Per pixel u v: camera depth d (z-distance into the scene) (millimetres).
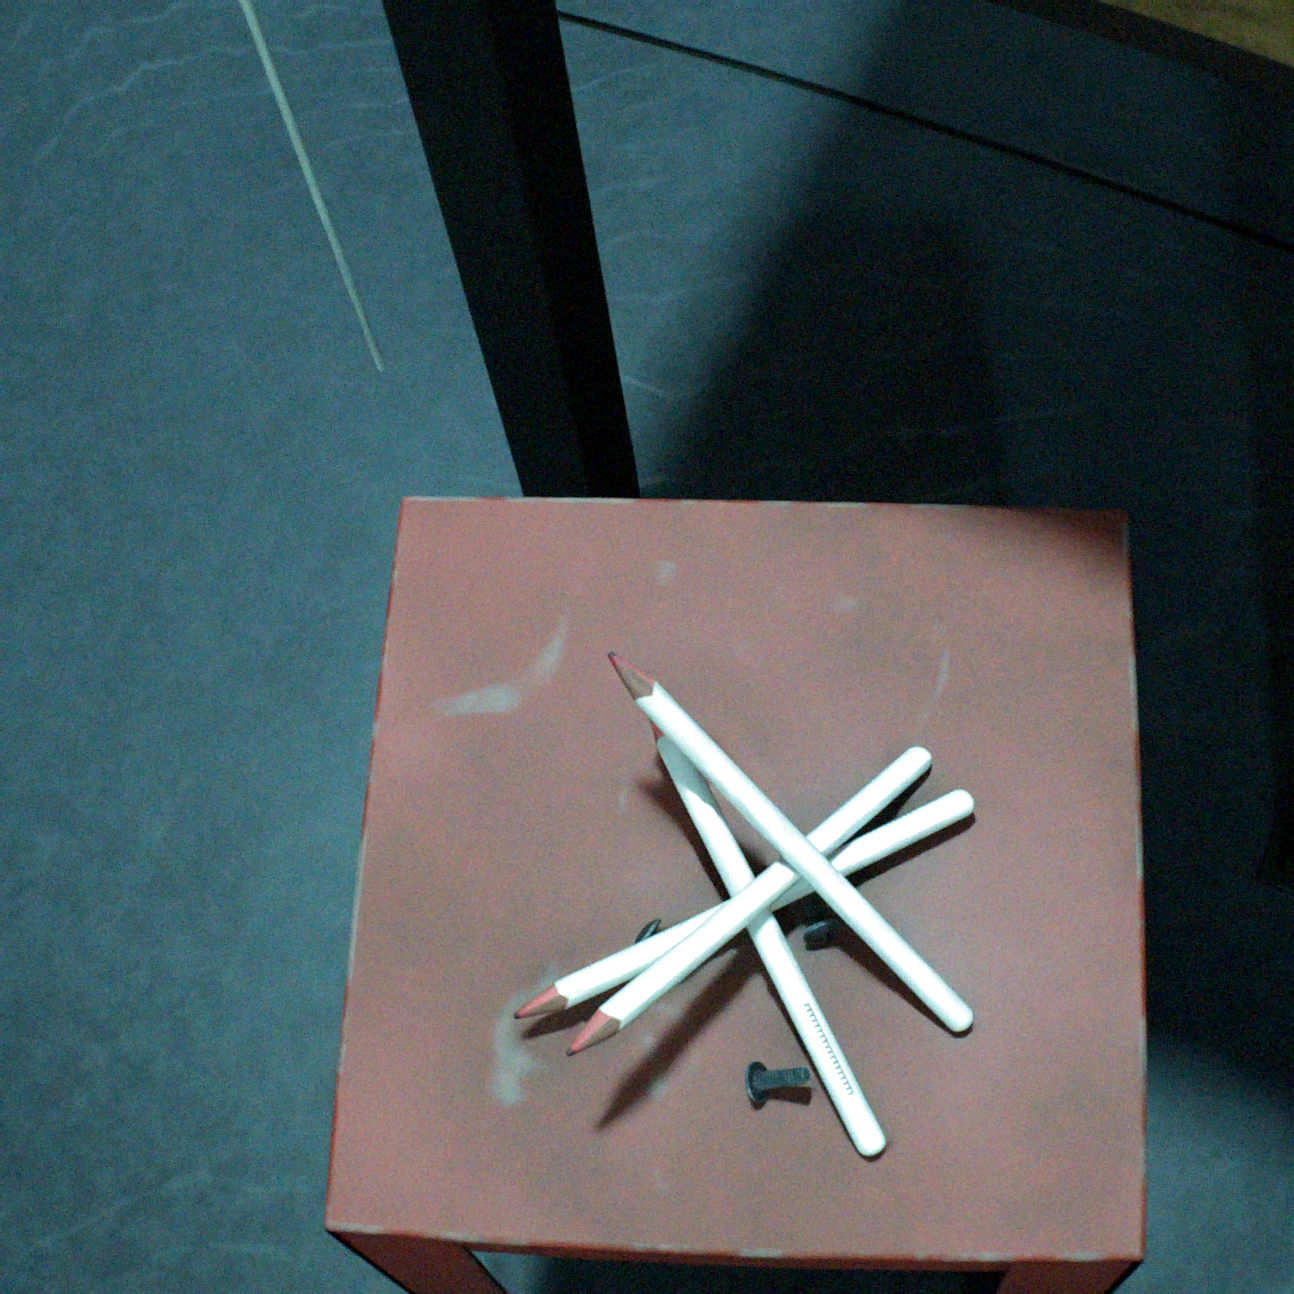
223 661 1189
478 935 643
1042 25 1359
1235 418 1211
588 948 638
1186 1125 1029
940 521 695
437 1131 615
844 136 1325
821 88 1351
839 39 1363
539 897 647
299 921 1115
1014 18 1363
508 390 952
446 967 639
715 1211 599
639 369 1255
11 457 1264
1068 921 630
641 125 1341
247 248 1321
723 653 679
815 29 1369
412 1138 615
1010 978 624
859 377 1241
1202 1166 1018
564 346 892
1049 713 661
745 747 664
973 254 1276
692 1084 617
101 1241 1041
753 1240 594
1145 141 1308
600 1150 610
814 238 1289
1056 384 1230
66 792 1159
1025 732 659
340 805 1144
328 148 1354
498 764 668
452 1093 620
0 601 1219
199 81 1393
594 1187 605
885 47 1358
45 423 1274
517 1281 1020
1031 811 647
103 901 1128
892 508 698
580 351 917
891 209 1296
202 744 1166
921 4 1374
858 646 677
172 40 1414
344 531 1221
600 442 1004
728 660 678
